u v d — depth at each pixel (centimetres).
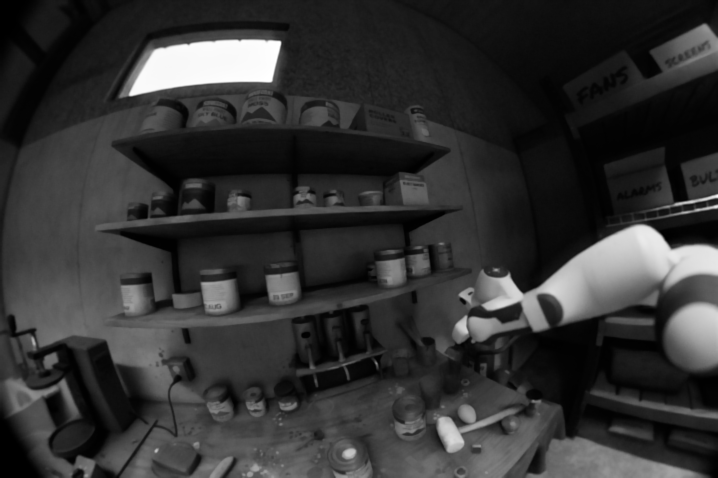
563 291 20.3
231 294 40.8
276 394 52.0
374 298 51.4
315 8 98.8
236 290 43.2
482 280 44.0
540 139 155.1
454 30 201.3
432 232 107.3
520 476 22.9
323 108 60.2
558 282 21.7
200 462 18.0
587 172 62.3
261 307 45.4
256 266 67.8
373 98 105.0
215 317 35.2
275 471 24.5
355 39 108.8
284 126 47.3
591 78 49.5
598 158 98.7
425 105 124.5
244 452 28.3
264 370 61.0
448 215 115.0
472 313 38.3
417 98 122.3
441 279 62.4
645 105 30.8
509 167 166.3
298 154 63.2
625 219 46.6
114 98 37.8
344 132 55.0
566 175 136.6
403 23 143.0
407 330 85.5
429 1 153.5
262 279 68.1
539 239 170.9
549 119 339.1
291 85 83.6
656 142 49.7
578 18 96.2
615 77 36.8
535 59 206.1
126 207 43.2
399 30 135.8
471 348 91.5
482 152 146.3
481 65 203.5
